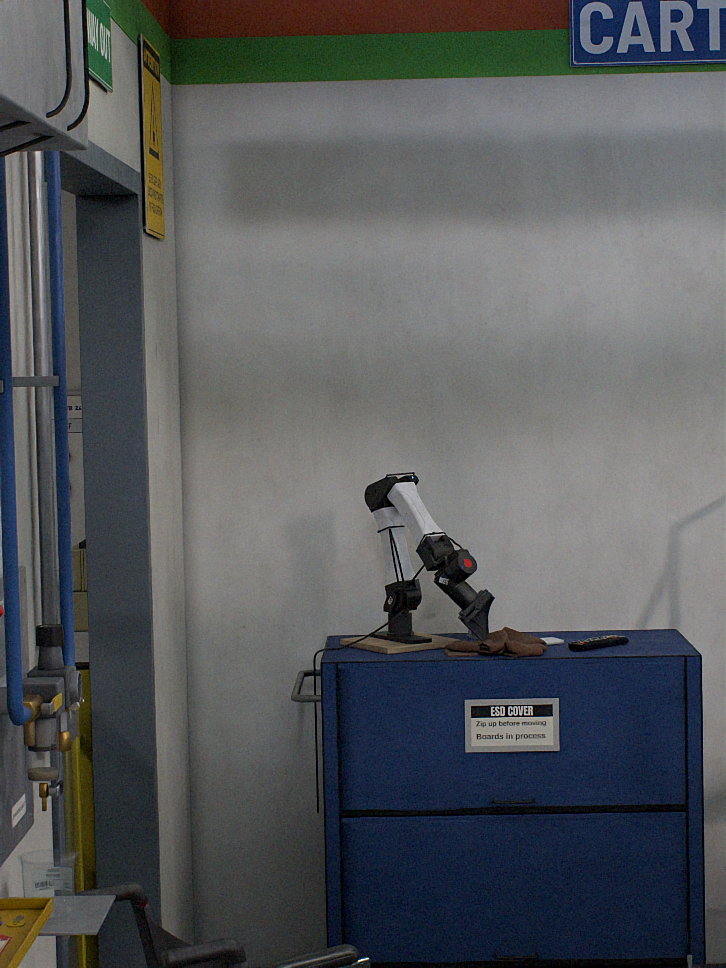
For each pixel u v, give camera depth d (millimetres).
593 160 5698
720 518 5750
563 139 5696
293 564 5782
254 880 5838
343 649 5469
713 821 5802
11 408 2847
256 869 5836
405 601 5460
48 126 2258
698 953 5275
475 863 5270
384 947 5291
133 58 4908
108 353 4875
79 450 5763
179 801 5547
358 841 5277
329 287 5734
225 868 5838
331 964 3921
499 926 5282
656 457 5744
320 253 5729
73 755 4913
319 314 5739
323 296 5736
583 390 5737
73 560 5165
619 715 5242
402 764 5260
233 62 5701
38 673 3137
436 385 5744
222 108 5710
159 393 5287
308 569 5782
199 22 5696
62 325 3292
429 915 5281
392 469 5761
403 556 5487
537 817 5262
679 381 5730
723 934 5820
